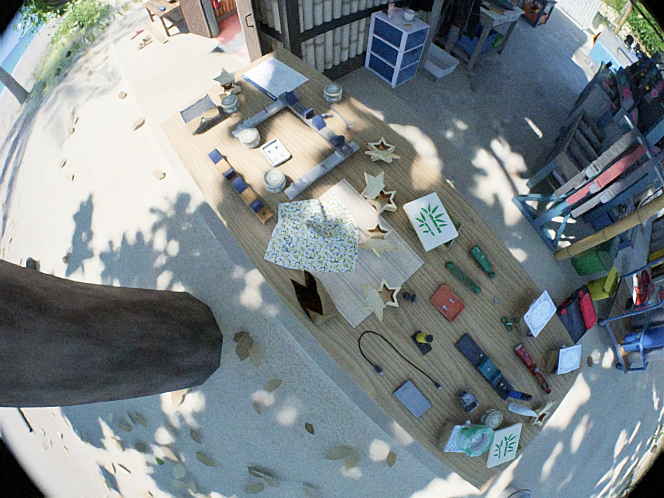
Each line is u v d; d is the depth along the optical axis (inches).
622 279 63.28
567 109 94.84
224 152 44.93
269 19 60.43
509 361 35.96
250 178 43.55
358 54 85.81
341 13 64.92
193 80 91.00
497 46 95.58
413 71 86.96
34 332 13.79
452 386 35.14
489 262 39.13
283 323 67.64
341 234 39.52
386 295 38.52
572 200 53.52
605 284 58.71
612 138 67.69
